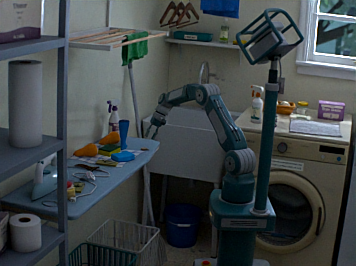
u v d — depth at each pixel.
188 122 4.009
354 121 3.817
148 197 3.473
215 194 2.593
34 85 1.823
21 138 1.846
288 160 3.203
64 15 1.868
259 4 3.833
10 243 1.902
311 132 3.190
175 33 3.900
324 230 3.229
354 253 3.206
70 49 2.653
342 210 3.971
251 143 3.237
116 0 3.079
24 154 1.789
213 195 2.580
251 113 3.349
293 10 3.777
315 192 3.164
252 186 2.510
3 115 2.180
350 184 3.130
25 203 2.186
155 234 3.132
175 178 4.283
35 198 2.210
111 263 2.980
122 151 2.917
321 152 3.133
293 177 3.174
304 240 3.225
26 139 1.850
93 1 2.812
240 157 2.460
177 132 3.565
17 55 1.622
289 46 2.233
